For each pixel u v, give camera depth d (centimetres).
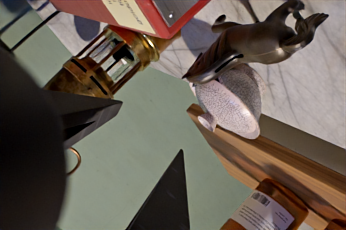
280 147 49.0
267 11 32.8
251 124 42.0
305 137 49.5
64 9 48.1
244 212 54.1
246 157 58.4
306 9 28.8
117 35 46.5
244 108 40.4
